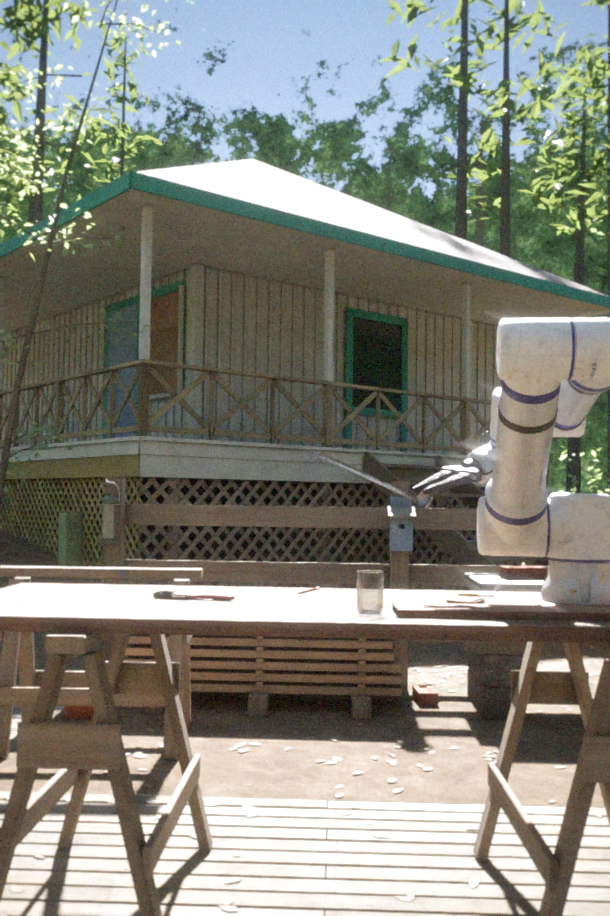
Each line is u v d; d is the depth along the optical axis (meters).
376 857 2.663
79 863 2.591
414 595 2.581
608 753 1.968
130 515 5.248
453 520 5.176
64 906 2.317
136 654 4.486
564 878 1.971
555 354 1.913
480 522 2.368
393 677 4.433
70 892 2.399
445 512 5.180
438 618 2.102
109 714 2.032
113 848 2.703
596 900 2.396
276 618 2.062
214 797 3.173
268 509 5.219
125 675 2.773
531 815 3.037
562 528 2.332
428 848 2.739
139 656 4.569
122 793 2.018
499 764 2.669
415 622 2.028
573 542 2.332
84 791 2.723
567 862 1.972
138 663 2.773
